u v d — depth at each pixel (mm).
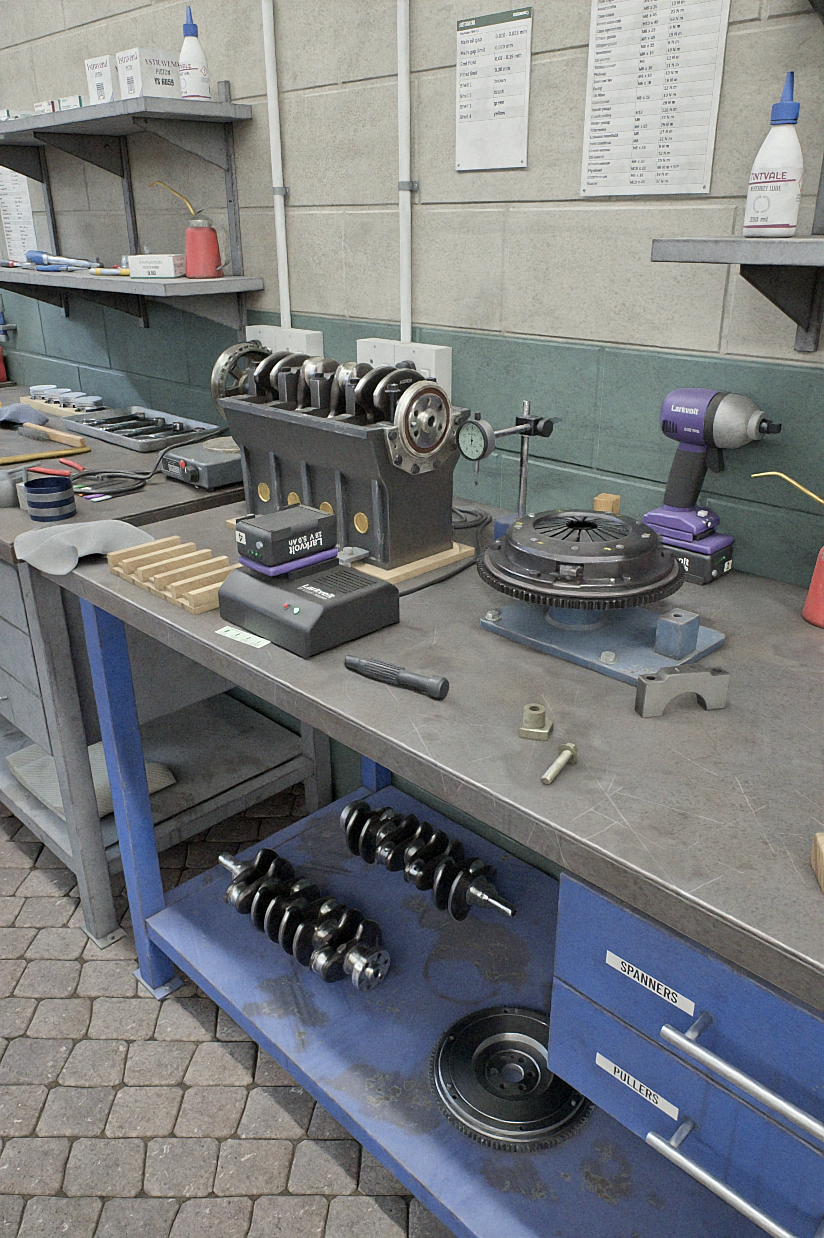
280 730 2377
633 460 1456
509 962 1633
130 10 2041
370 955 1526
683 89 1232
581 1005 911
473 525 1574
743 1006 766
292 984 1591
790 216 1031
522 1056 1438
